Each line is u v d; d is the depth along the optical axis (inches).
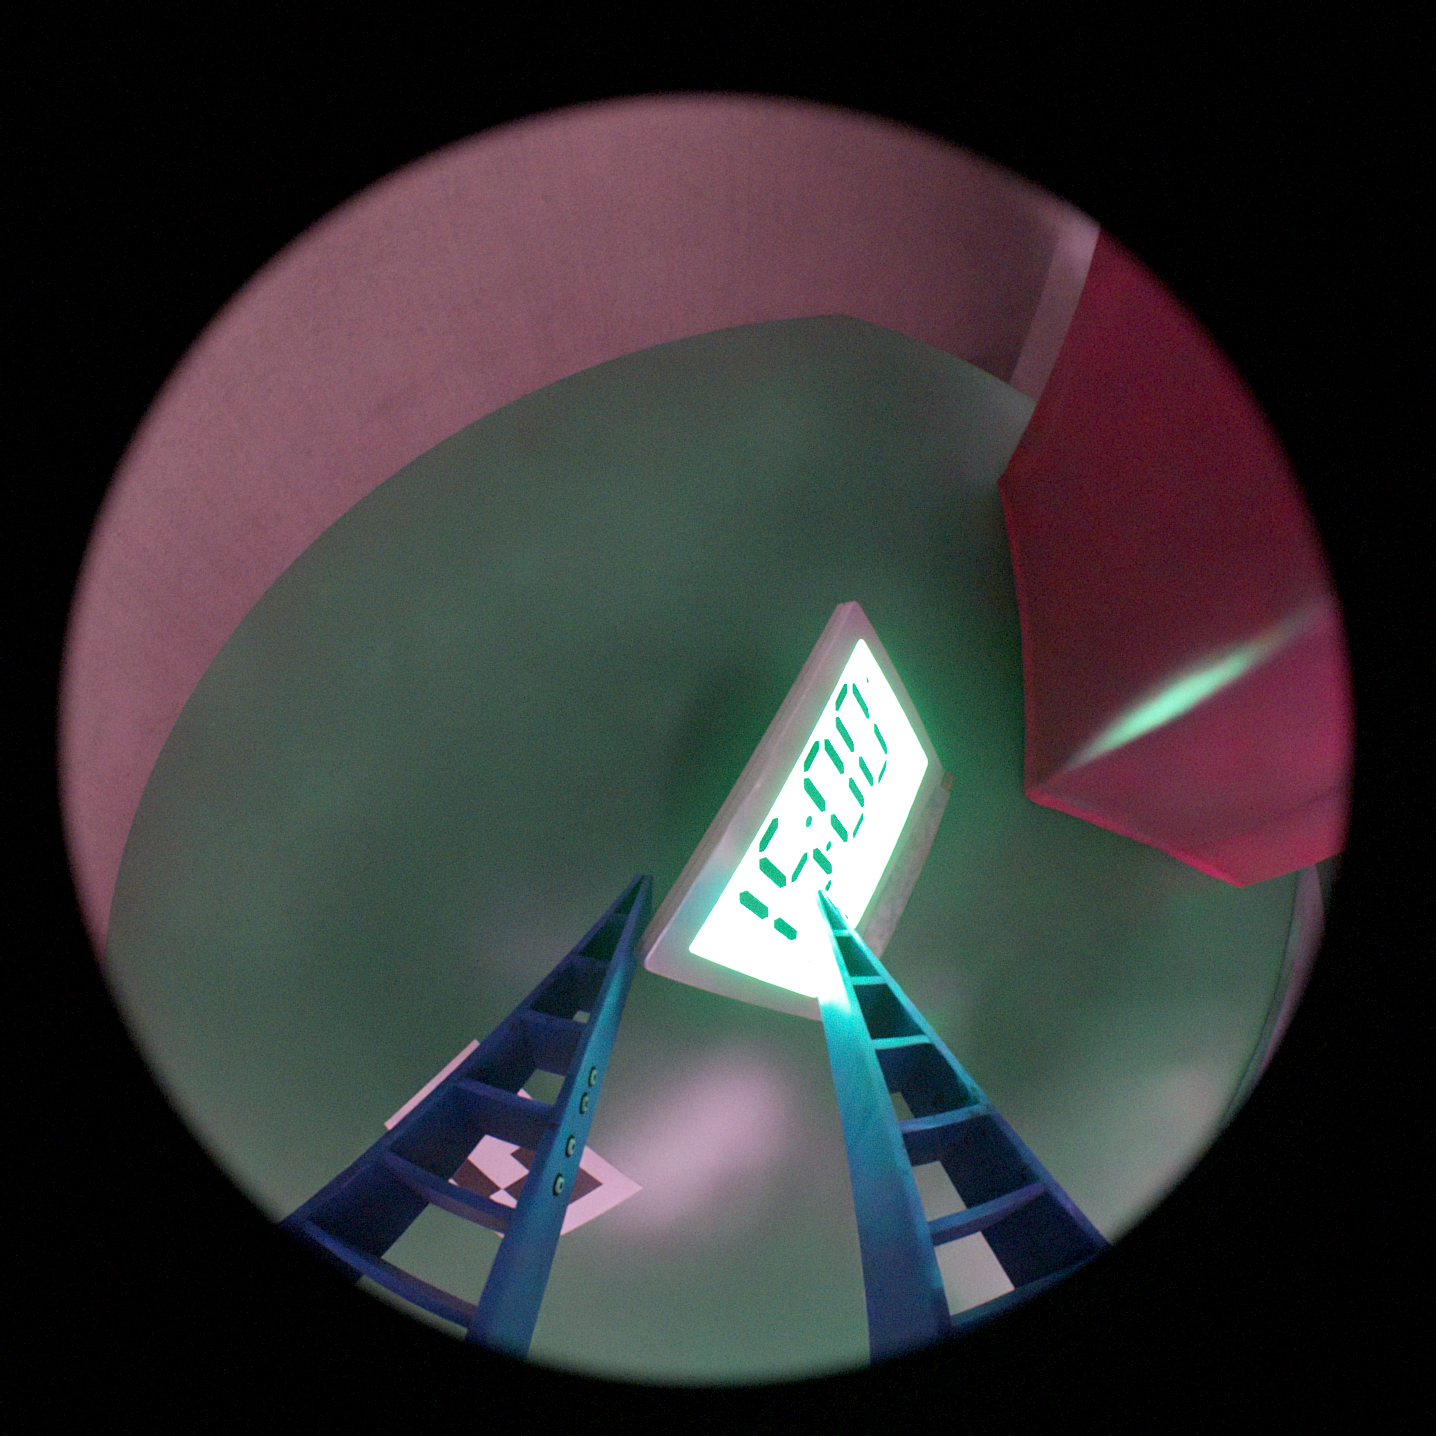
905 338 16.04
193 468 5.50
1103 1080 3.72
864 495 8.85
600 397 11.48
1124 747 3.79
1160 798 3.97
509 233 8.12
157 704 9.13
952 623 7.37
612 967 2.66
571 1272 2.87
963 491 9.16
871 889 4.89
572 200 7.79
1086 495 4.87
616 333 17.37
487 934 5.50
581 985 2.72
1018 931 5.21
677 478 9.13
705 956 3.32
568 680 7.05
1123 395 3.01
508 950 5.42
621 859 5.94
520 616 7.64
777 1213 3.63
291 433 9.17
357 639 7.77
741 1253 3.24
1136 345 2.04
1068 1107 3.68
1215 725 2.38
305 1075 4.02
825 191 11.30
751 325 15.36
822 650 4.00
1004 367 53.38
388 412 12.59
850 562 7.95
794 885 3.96
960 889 5.56
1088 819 5.66
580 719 6.77
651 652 7.20
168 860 5.46
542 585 7.92
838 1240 3.24
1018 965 4.99
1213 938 4.23
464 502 9.39
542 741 6.65
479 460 10.30
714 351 13.25
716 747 6.53
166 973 3.90
